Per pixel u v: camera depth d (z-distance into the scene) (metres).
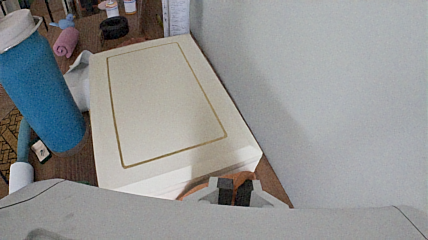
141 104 0.273
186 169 0.228
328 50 0.210
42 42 0.233
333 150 0.240
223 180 0.136
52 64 0.256
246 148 0.249
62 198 0.081
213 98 0.289
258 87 0.370
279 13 0.264
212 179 0.136
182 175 0.226
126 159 0.227
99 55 0.329
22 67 0.209
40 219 0.065
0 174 1.064
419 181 0.139
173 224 0.077
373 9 0.146
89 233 0.065
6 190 1.017
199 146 0.245
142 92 0.285
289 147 0.327
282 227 0.078
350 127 0.209
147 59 0.327
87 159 0.361
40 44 0.229
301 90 0.270
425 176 0.133
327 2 0.189
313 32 0.222
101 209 0.079
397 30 0.132
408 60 0.131
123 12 0.691
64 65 0.508
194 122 0.263
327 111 0.236
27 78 0.221
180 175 0.225
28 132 0.349
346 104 0.207
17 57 0.202
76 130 0.341
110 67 0.312
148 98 0.280
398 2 0.122
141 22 0.576
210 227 0.077
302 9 0.225
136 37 0.594
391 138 0.163
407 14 0.119
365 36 0.163
